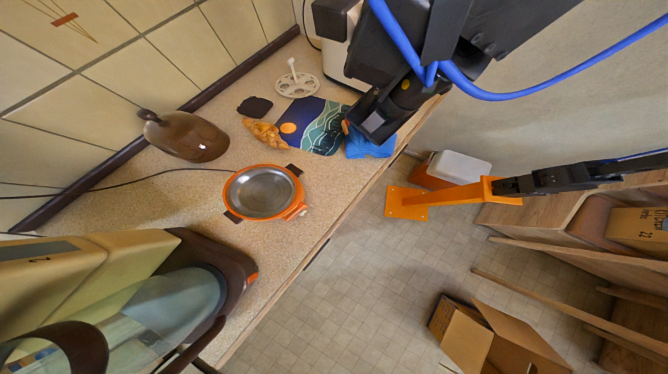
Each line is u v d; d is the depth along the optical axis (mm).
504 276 1004
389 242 1071
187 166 317
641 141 540
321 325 938
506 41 86
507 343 812
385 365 881
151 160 322
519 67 513
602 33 390
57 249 136
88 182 295
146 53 252
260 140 298
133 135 306
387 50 100
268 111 355
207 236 277
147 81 273
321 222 281
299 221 282
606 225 651
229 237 276
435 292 982
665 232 530
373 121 184
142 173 313
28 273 115
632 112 488
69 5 185
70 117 236
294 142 326
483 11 75
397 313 952
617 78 442
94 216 289
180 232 249
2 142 208
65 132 242
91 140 268
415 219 1102
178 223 284
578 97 513
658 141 520
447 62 96
